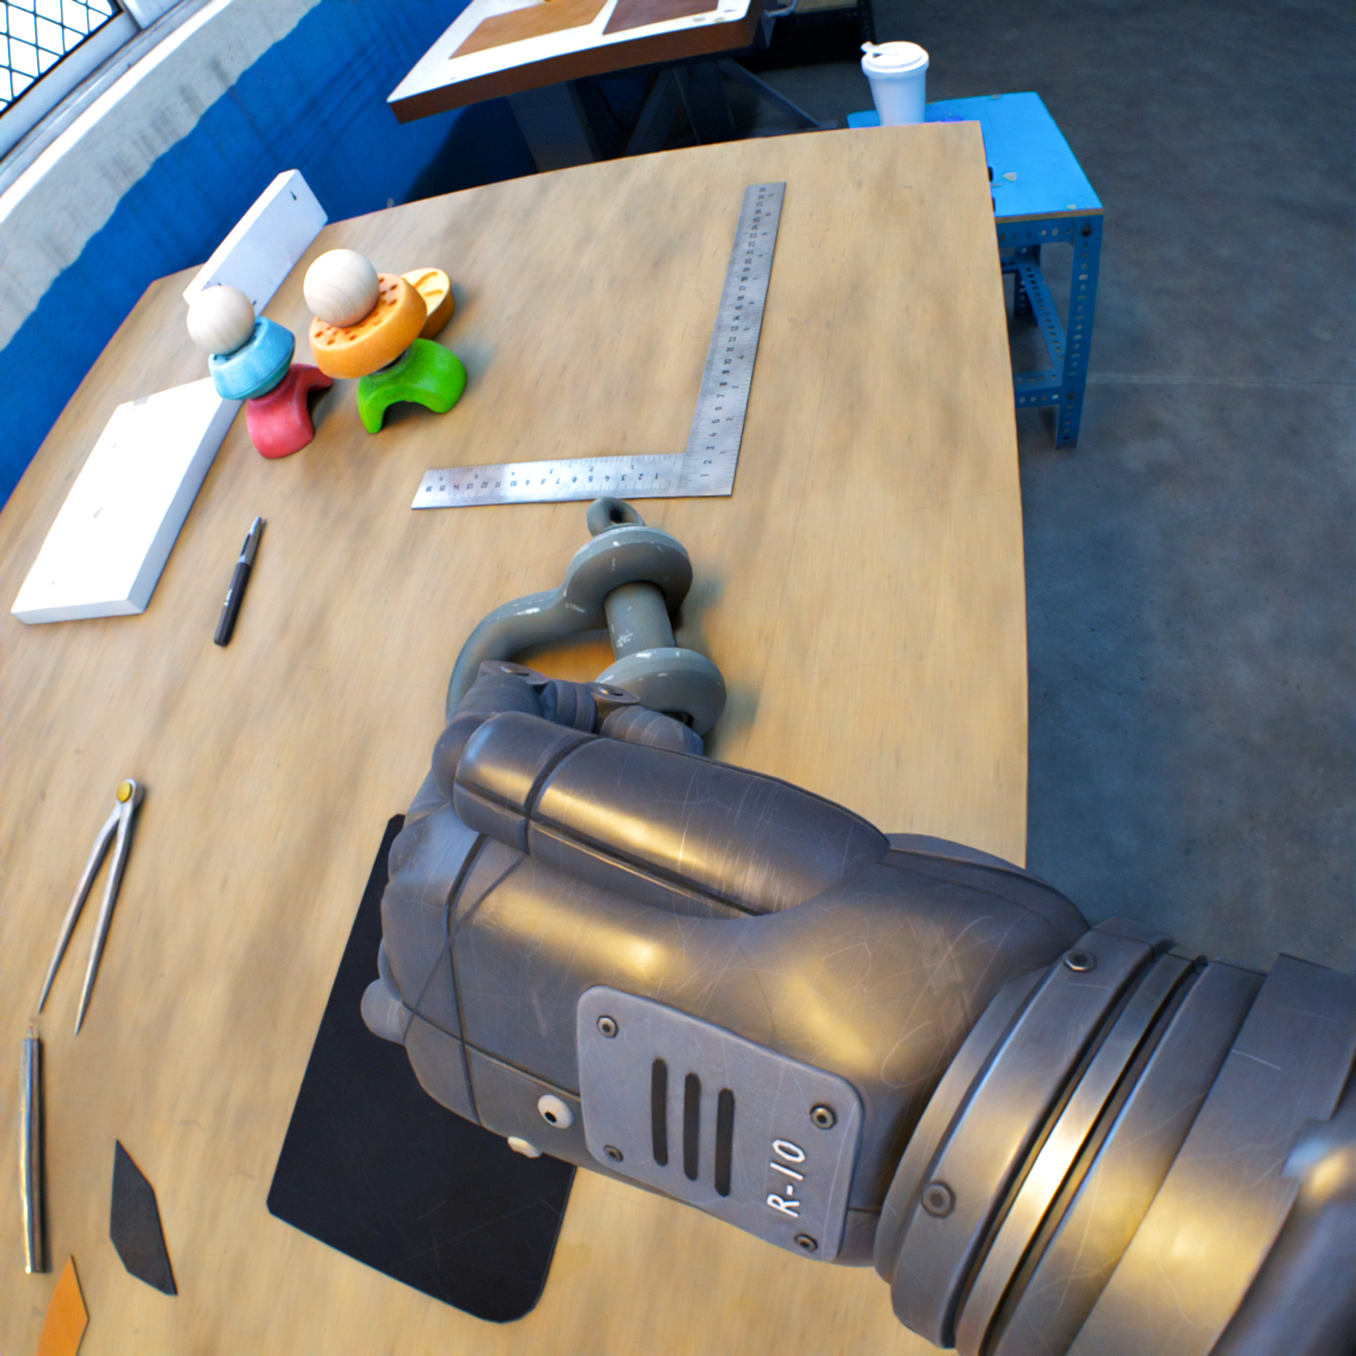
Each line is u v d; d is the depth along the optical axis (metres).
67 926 0.423
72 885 0.444
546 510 0.477
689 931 0.107
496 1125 0.128
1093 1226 0.065
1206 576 1.196
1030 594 1.268
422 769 0.415
